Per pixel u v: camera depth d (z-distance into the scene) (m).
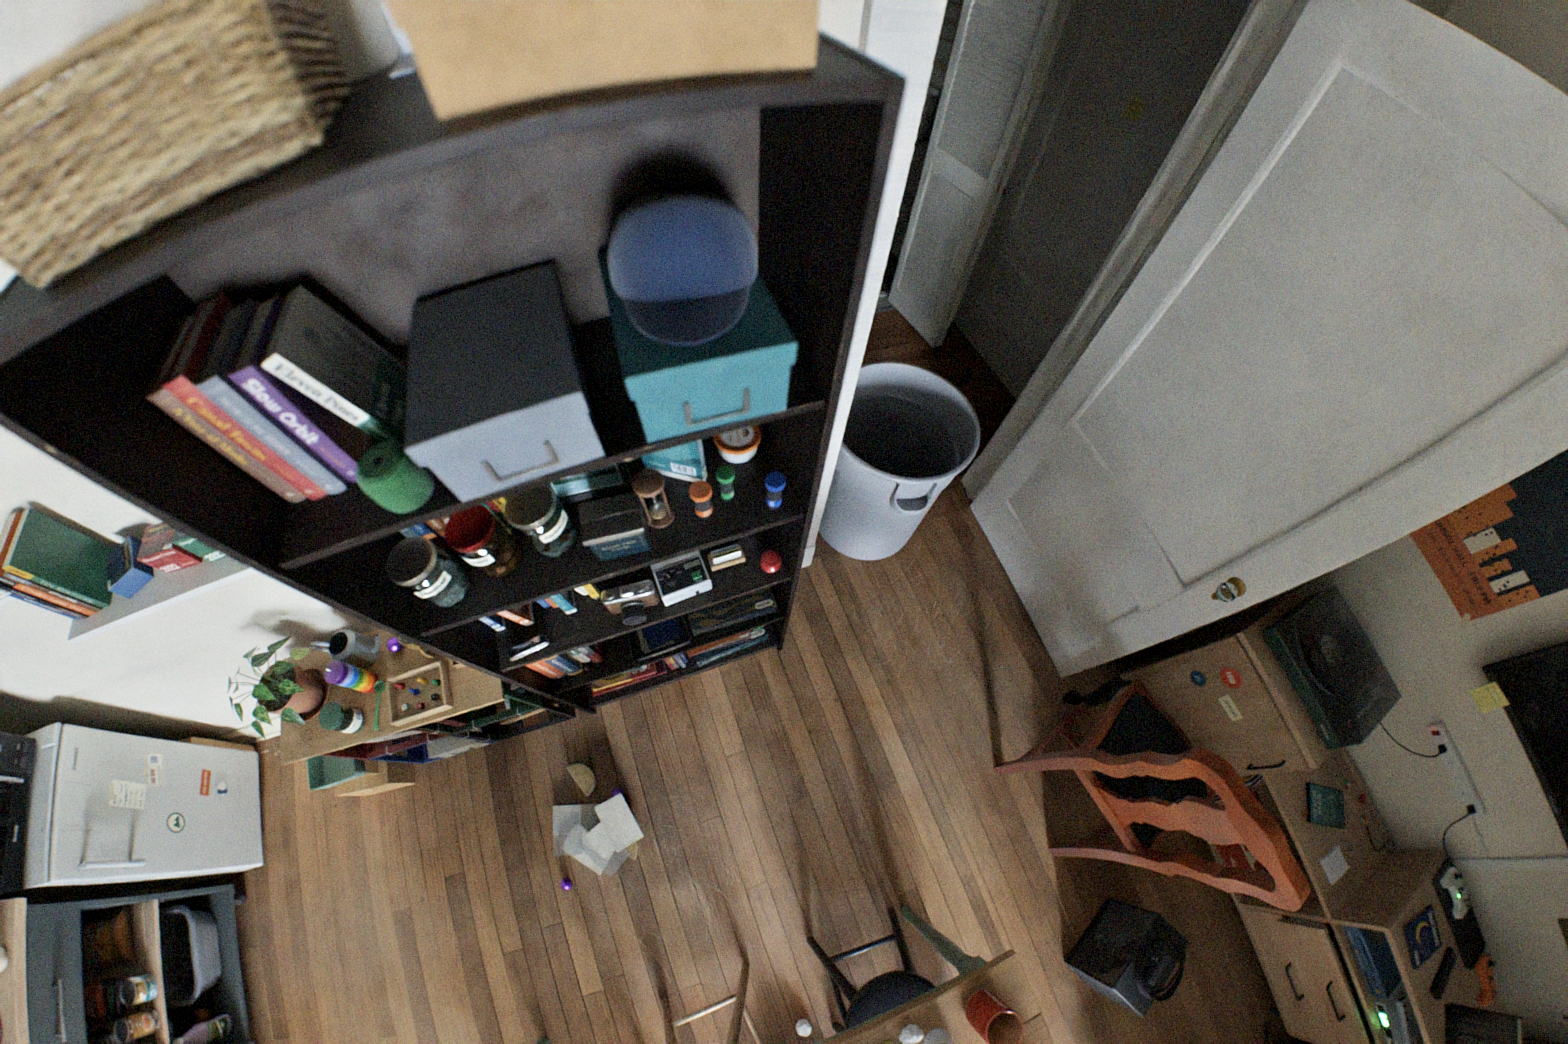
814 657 1.920
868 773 1.723
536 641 1.107
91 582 0.594
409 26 0.205
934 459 1.913
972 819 1.646
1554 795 0.600
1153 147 1.374
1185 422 1.113
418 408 0.473
